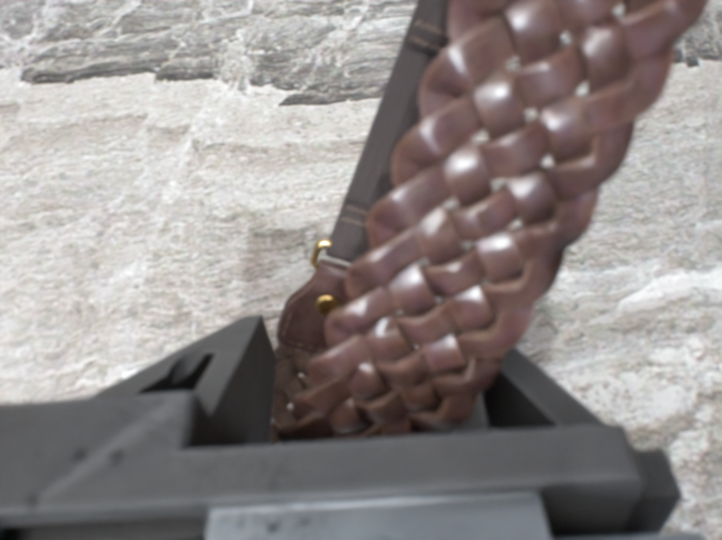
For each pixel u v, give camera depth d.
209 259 0.242
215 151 0.259
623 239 0.251
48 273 0.238
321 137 0.263
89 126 0.261
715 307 0.242
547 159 0.263
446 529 0.070
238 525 0.073
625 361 0.234
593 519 0.078
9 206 0.247
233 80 0.271
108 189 0.251
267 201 0.252
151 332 0.232
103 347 0.229
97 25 0.279
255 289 0.239
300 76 0.273
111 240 0.244
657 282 0.245
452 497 0.073
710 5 0.294
